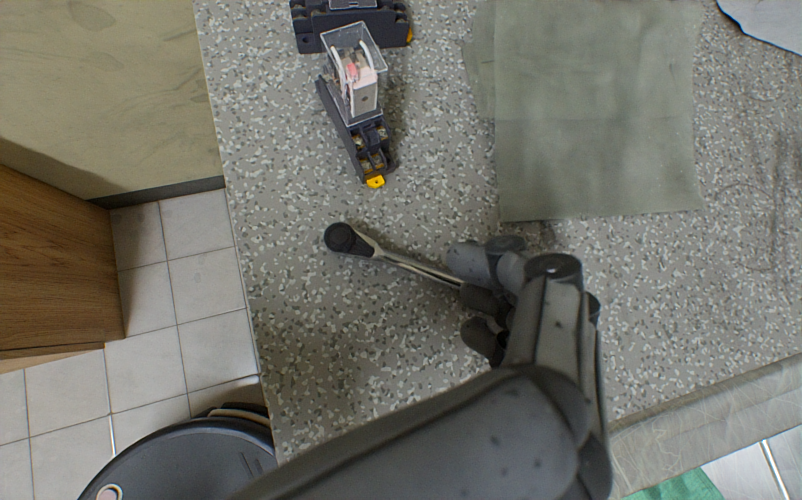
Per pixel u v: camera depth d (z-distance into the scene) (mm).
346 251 181
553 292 76
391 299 196
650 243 224
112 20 507
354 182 207
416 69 228
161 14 517
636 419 197
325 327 189
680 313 217
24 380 935
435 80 228
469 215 212
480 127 225
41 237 786
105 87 618
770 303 227
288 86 214
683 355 212
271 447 747
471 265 107
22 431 912
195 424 740
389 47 228
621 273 217
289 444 175
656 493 359
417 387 188
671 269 222
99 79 598
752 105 259
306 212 200
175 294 1025
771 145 253
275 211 198
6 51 511
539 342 63
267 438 753
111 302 962
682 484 364
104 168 845
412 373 189
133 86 631
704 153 244
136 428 945
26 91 584
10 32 487
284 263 193
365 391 185
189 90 675
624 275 217
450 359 194
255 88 211
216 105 206
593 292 212
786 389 213
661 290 219
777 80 267
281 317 187
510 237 105
